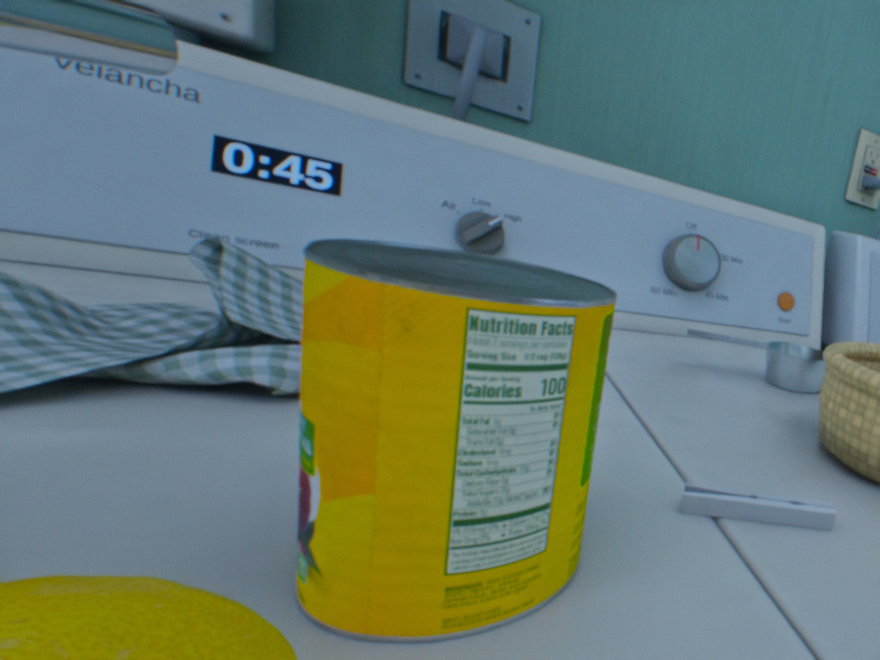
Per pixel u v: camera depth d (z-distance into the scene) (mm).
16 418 204
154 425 221
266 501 194
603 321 169
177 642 83
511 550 161
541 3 618
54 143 363
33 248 359
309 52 530
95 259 374
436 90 586
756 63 773
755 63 772
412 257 160
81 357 236
